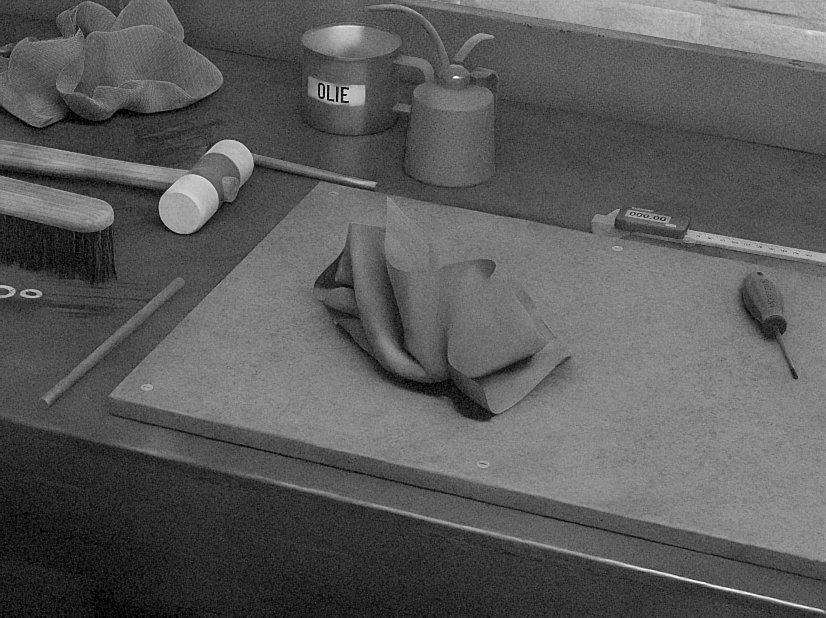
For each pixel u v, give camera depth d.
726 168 1.764
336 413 1.342
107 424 1.348
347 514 1.357
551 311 1.482
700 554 1.243
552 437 1.327
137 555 2.336
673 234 1.623
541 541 1.248
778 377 1.409
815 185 1.740
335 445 1.307
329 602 2.267
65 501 2.333
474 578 2.181
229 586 2.303
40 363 1.416
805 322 1.483
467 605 2.196
